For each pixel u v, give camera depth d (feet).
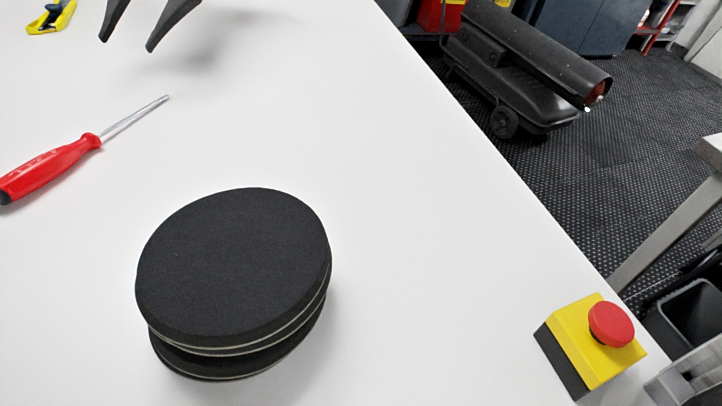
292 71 2.246
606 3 8.846
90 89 1.752
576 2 8.387
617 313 1.143
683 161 7.134
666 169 6.778
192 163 1.551
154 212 1.345
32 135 1.484
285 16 2.795
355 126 1.976
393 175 1.757
